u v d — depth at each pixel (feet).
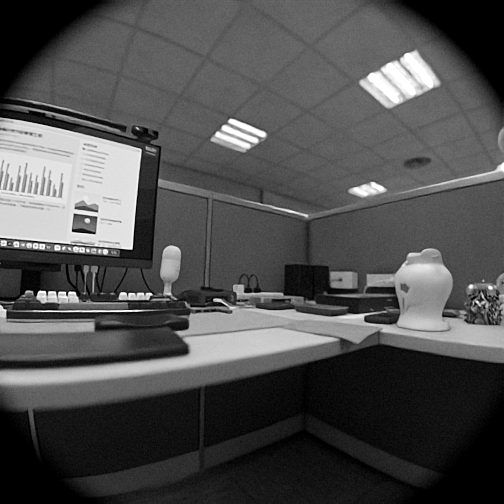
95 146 2.124
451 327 1.549
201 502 2.706
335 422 3.844
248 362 0.950
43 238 1.867
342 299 2.429
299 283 3.701
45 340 0.774
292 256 4.424
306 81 7.350
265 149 11.643
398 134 9.775
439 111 8.041
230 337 1.245
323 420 4.035
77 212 2.025
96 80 7.182
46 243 1.879
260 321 1.705
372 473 3.198
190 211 3.393
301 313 2.286
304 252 4.602
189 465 3.133
